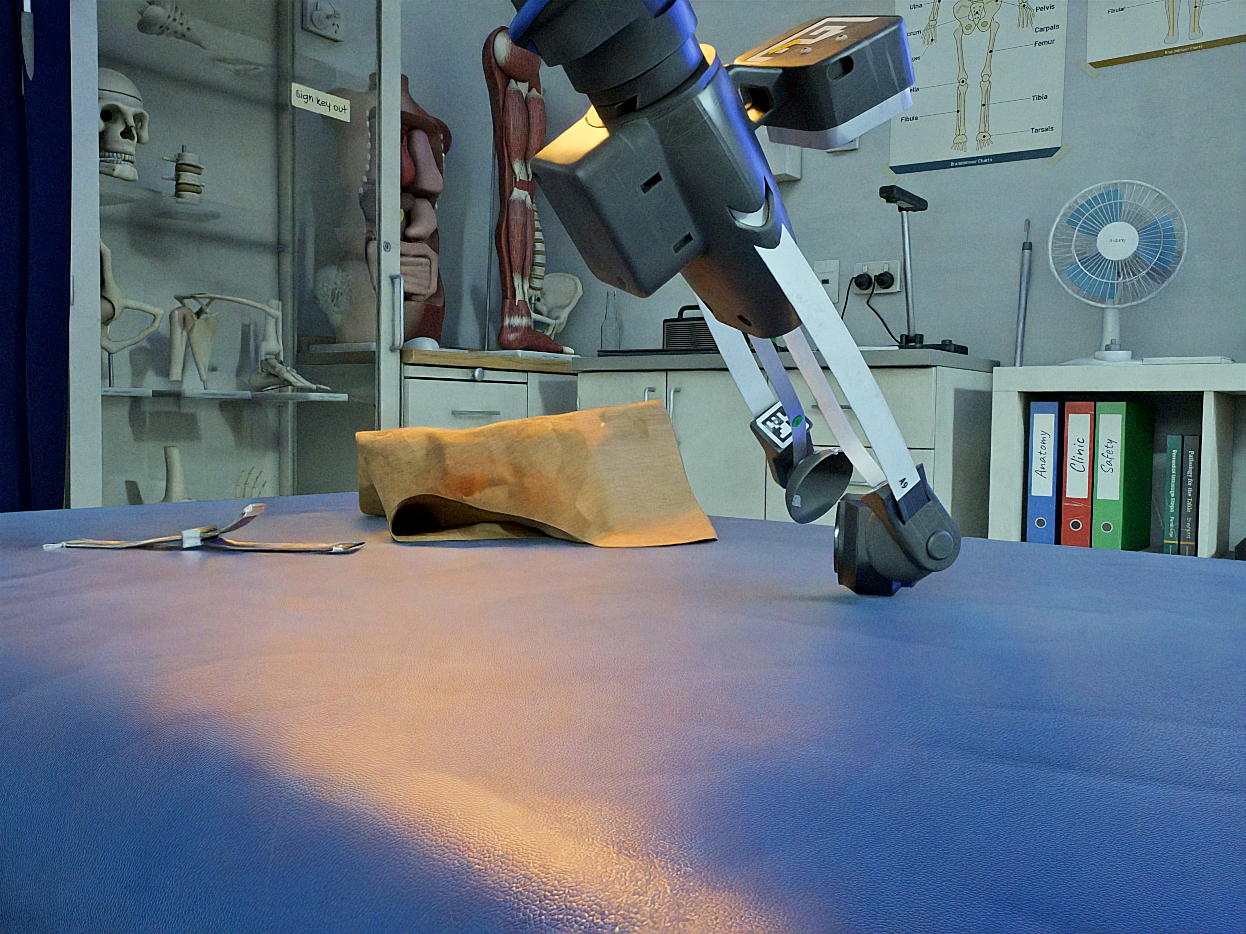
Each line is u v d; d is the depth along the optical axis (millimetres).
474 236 3265
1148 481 2330
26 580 502
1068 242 2512
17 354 1627
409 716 289
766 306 379
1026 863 200
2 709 325
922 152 2702
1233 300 2324
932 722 288
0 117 1599
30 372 1602
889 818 221
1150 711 302
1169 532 2141
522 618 417
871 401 391
